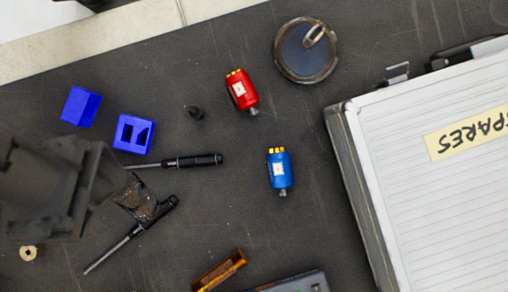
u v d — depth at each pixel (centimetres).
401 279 56.3
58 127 68.8
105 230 69.8
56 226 38.9
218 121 69.5
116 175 48.4
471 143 55.8
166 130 69.4
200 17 69.0
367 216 61.5
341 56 69.6
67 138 43.6
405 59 70.0
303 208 70.7
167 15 68.9
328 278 71.3
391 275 59.4
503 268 56.9
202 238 70.4
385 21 69.6
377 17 69.5
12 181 36.8
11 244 69.5
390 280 60.4
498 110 55.7
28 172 37.6
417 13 69.7
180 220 70.1
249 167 70.1
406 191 55.9
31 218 39.9
